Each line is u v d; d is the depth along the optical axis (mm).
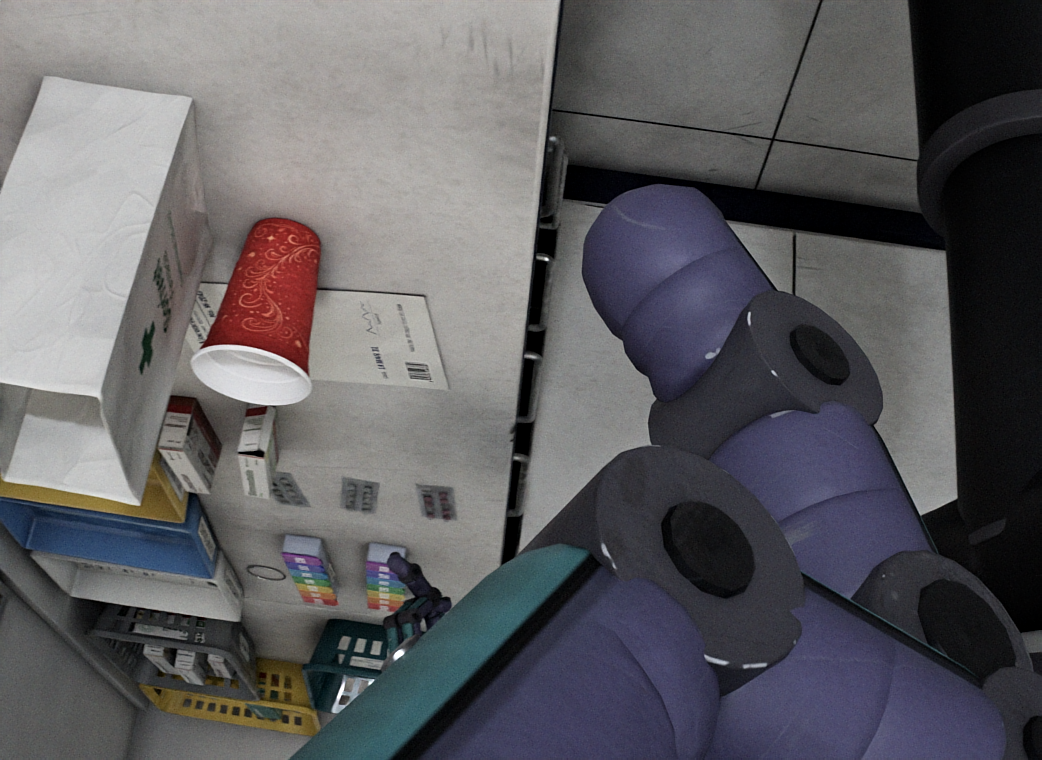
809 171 2143
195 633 1665
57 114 713
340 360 1007
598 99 2044
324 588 1491
